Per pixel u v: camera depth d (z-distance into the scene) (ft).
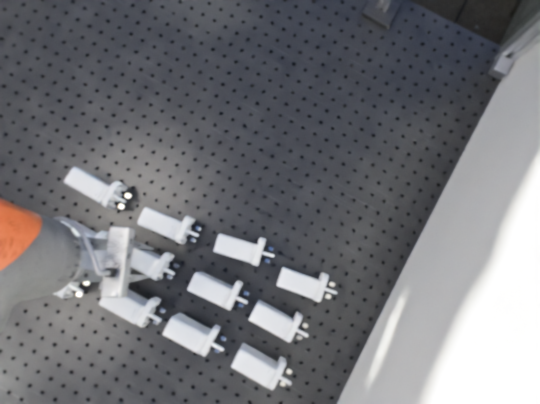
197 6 2.903
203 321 2.690
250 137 2.814
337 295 2.713
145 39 2.876
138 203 2.763
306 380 2.659
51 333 2.676
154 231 2.784
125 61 2.859
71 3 2.896
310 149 2.810
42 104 2.824
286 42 2.883
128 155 2.795
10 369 2.653
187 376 2.655
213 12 2.900
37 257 1.653
